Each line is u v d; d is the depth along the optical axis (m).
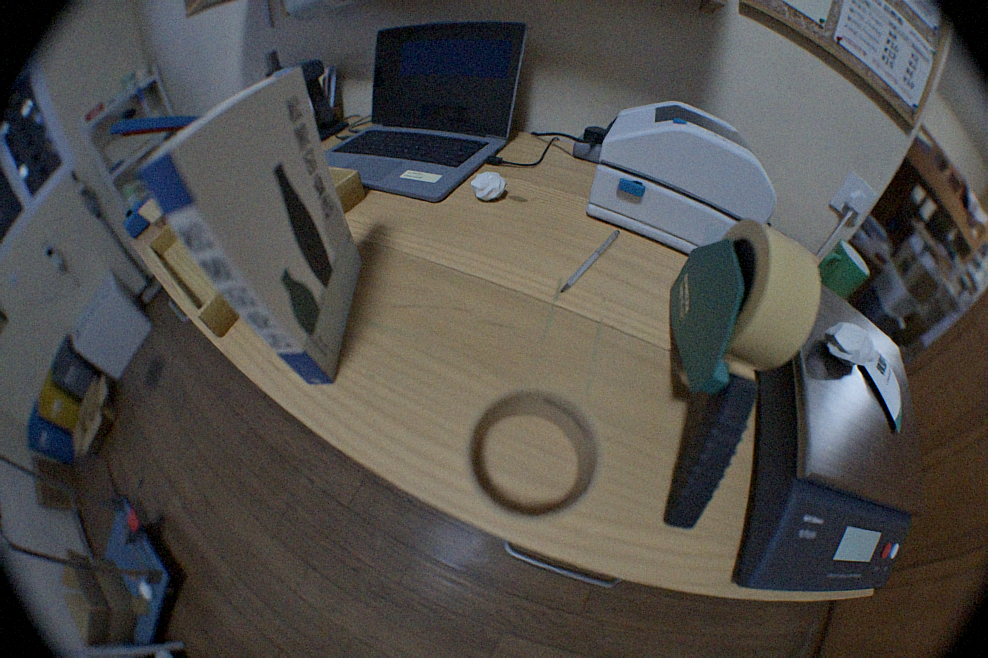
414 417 0.225
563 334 0.271
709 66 0.301
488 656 0.592
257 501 0.780
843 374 0.170
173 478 0.739
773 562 0.128
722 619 0.596
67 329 0.609
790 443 0.164
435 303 0.284
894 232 1.591
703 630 0.586
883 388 0.151
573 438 0.212
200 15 0.324
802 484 0.139
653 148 0.258
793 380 0.187
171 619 0.384
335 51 0.490
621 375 0.251
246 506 0.761
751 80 0.278
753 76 0.270
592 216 0.372
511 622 0.660
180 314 0.368
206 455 0.829
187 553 0.590
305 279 0.193
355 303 0.281
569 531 0.184
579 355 0.260
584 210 0.378
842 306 0.220
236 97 0.105
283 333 0.168
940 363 0.357
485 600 0.698
